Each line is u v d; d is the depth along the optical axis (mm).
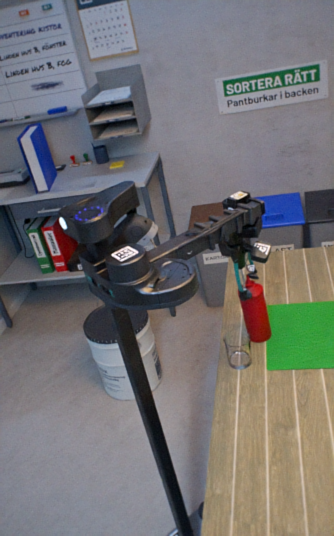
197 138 2932
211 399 2403
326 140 2827
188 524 1533
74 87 2866
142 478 2098
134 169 2775
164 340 2862
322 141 2833
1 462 2324
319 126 2791
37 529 1990
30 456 2320
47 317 3316
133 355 1170
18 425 2509
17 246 3471
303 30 2546
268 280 1876
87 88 2854
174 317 3035
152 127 2936
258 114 2805
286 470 1179
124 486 2082
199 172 3044
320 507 1086
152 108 2876
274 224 2658
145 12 2610
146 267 965
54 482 2168
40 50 2783
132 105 2771
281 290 1804
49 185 2764
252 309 1514
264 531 1065
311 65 2623
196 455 2143
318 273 1851
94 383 2666
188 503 1958
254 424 1313
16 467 2281
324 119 2766
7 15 2709
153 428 1295
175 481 1424
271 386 1416
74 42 2729
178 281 970
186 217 3224
